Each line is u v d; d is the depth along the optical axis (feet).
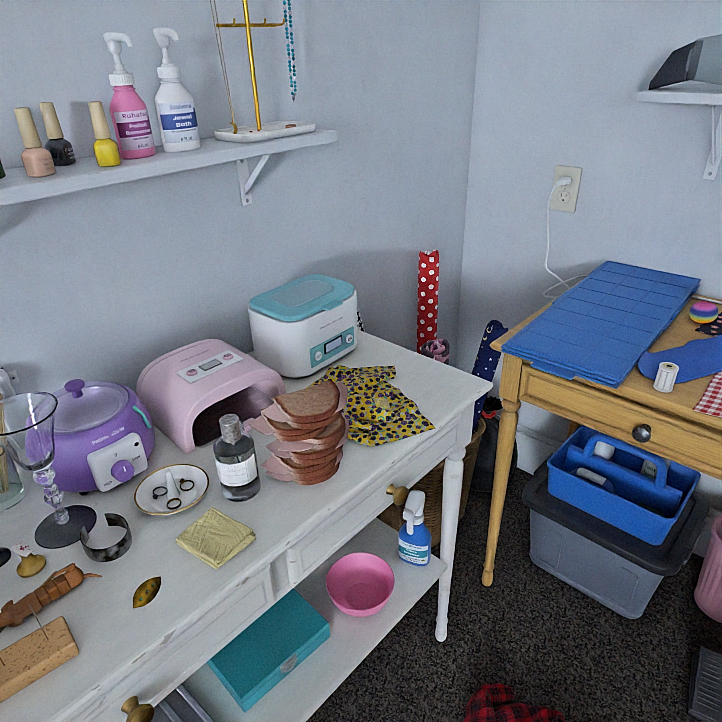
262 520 2.351
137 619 1.960
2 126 2.440
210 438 2.835
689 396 3.054
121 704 1.920
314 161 3.823
